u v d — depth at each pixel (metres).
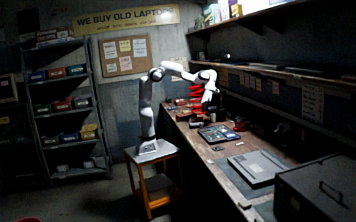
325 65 1.280
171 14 3.113
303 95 1.526
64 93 3.035
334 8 1.115
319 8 1.192
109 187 2.739
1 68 2.766
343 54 1.128
